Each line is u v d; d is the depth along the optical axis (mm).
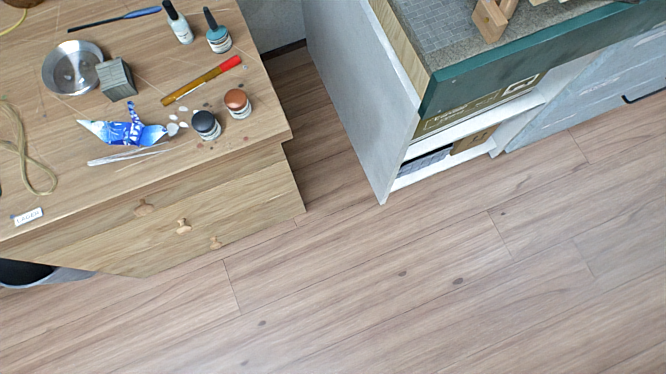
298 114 1528
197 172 651
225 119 649
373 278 1356
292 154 1483
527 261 1364
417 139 1019
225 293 1349
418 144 1043
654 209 1407
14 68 681
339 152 1483
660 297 1326
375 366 1280
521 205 1418
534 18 635
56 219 607
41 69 660
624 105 1520
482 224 1401
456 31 629
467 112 999
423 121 915
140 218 839
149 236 957
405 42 663
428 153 1392
